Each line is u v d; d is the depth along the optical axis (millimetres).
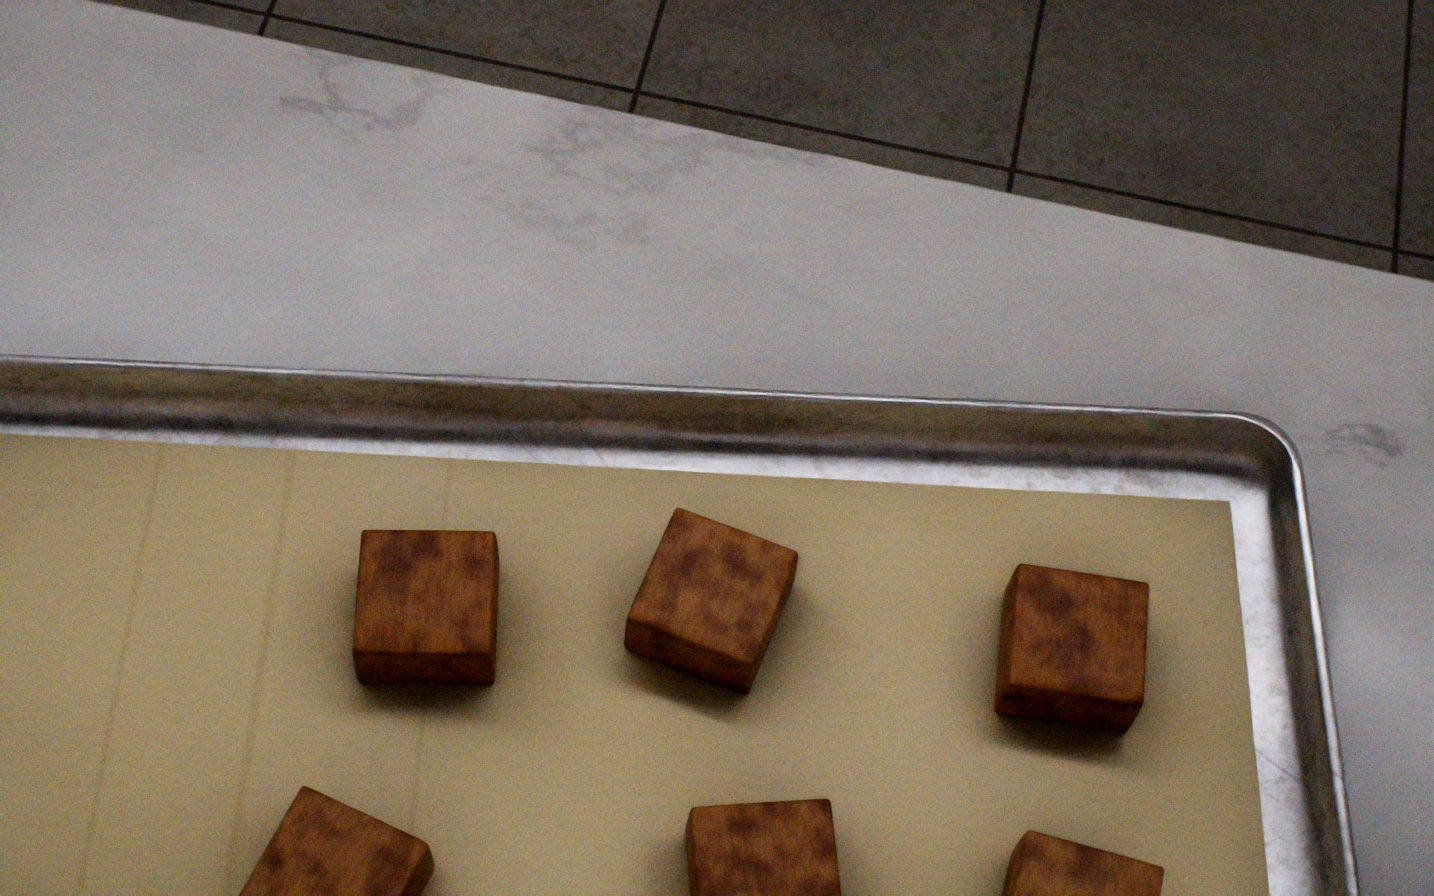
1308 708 407
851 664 412
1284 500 428
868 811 398
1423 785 412
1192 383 454
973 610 420
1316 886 394
